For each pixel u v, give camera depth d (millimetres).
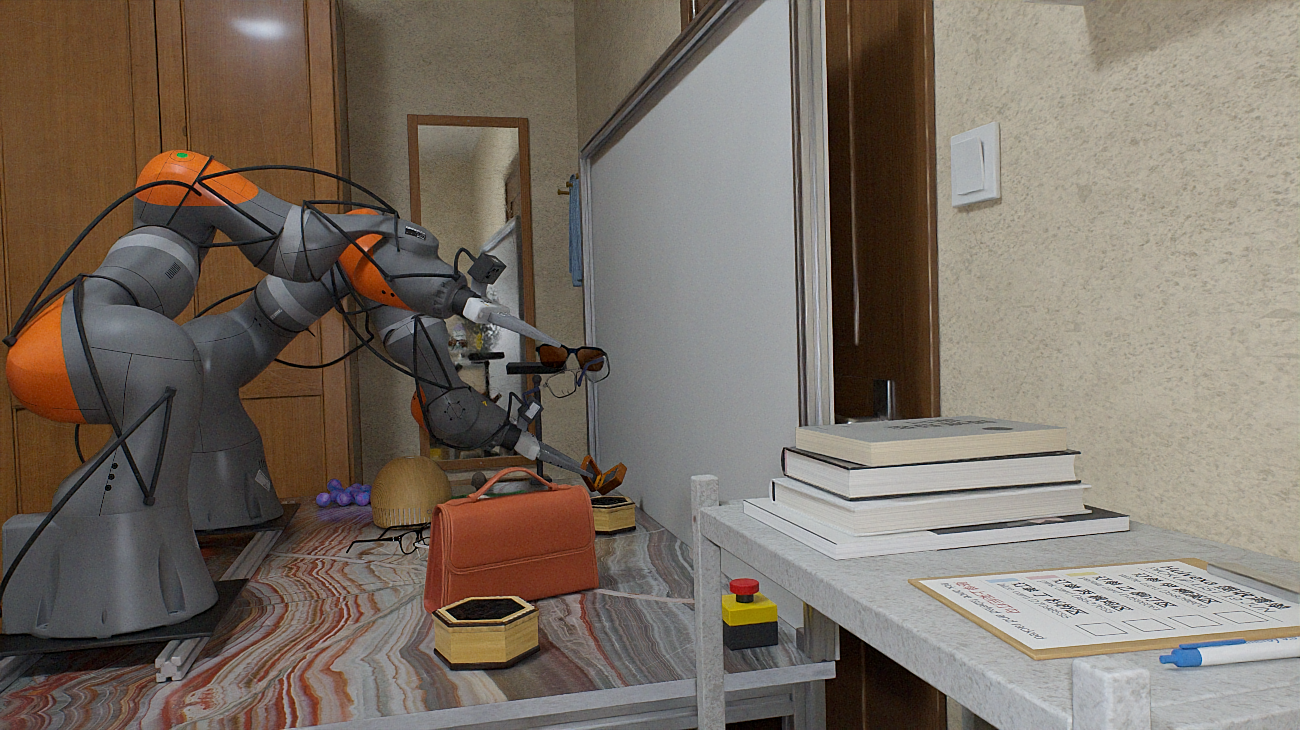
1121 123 872
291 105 2596
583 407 3438
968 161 1081
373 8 3210
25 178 2434
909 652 586
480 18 3304
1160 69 825
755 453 1424
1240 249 754
